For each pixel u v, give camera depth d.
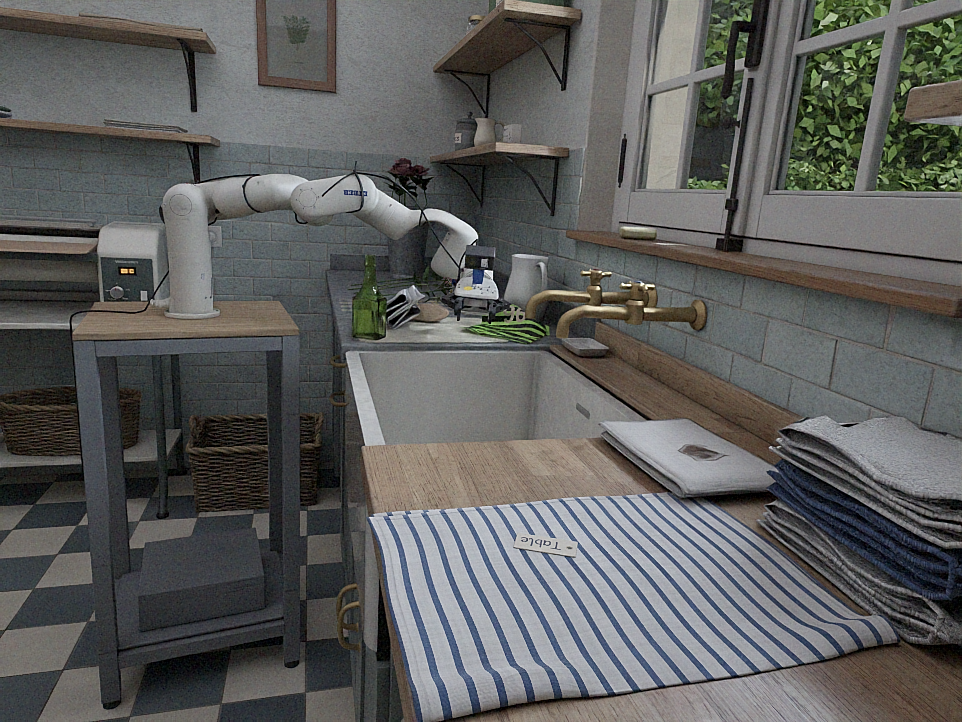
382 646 1.024
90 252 2.379
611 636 0.564
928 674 0.549
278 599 1.832
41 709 1.620
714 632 0.578
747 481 0.848
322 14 2.662
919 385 0.830
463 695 0.477
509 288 1.928
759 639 0.573
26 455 2.486
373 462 0.895
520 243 2.373
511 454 0.951
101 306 1.698
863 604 0.630
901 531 0.596
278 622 1.755
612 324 1.654
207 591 1.715
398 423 1.610
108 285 2.340
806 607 0.623
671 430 1.011
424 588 0.614
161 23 2.434
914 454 0.658
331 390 3.040
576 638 0.558
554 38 2.055
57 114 2.535
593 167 1.850
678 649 0.553
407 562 0.654
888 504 0.605
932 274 0.930
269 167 2.751
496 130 2.688
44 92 2.509
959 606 0.642
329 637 1.919
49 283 2.661
